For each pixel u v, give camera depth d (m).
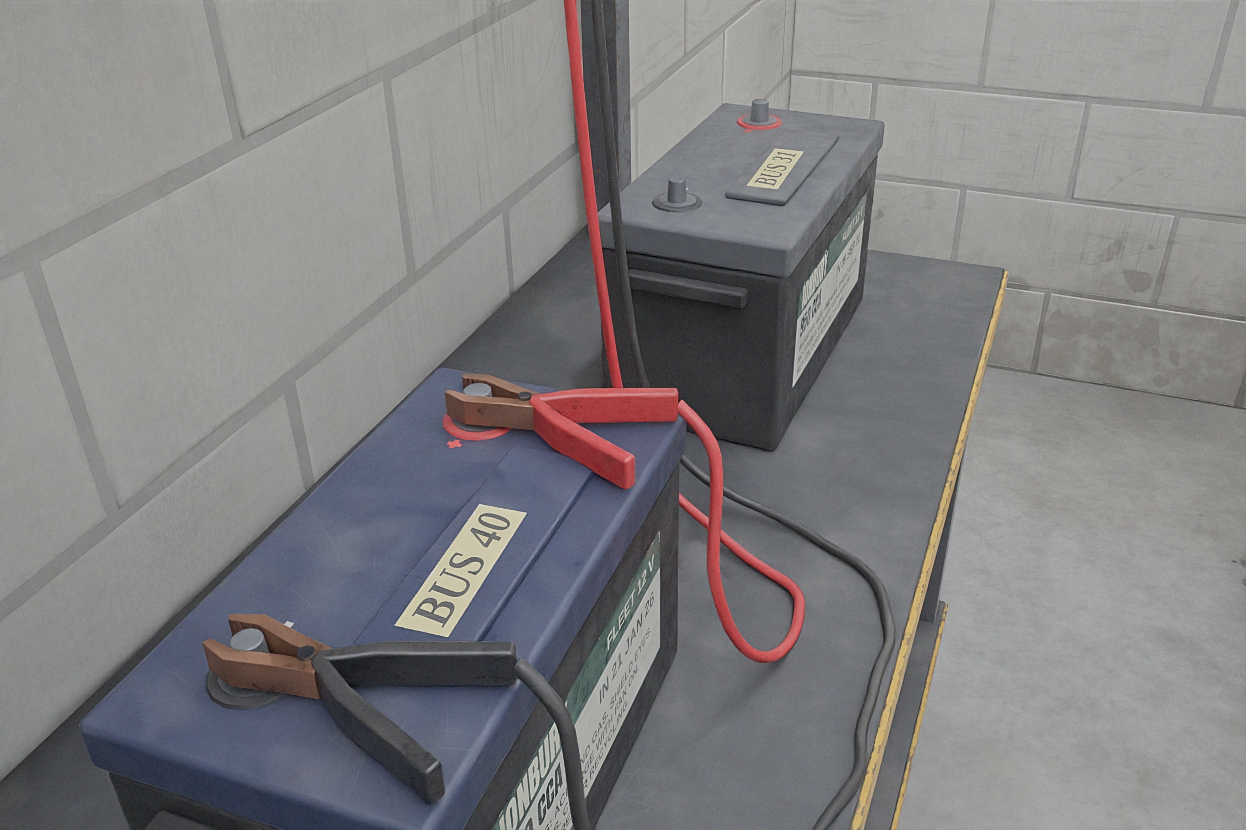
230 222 0.866
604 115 0.810
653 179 1.050
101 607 0.817
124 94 0.749
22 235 0.696
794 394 1.060
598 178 1.433
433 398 0.735
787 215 0.975
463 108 1.161
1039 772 1.623
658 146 1.725
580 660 0.611
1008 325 2.501
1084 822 1.552
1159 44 2.116
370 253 1.052
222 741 0.499
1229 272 2.275
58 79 0.699
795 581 0.889
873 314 1.258
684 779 0.731
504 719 0.513
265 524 0.980
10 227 0.687
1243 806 1.571
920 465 1.017
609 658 0.661
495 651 0.509
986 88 2.268
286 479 0.996
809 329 1.060
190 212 0.825
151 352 0.814
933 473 1.006
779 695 0.790
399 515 0.633
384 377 1.114
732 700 0.787
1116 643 1.835
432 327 1.184
